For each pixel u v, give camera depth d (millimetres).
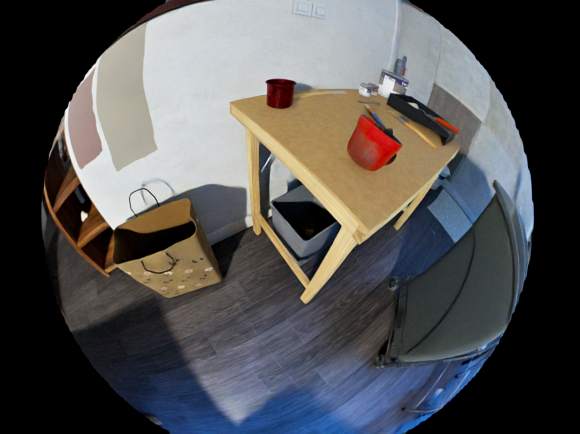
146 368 547
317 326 857
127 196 541
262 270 1017
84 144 274
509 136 476
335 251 483
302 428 465
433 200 1485
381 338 810
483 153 994
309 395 621
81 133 236
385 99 771
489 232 318
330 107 562
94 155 337
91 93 173
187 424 340
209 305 870
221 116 587
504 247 222
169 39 254
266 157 863
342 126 482
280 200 902
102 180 417
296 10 344
